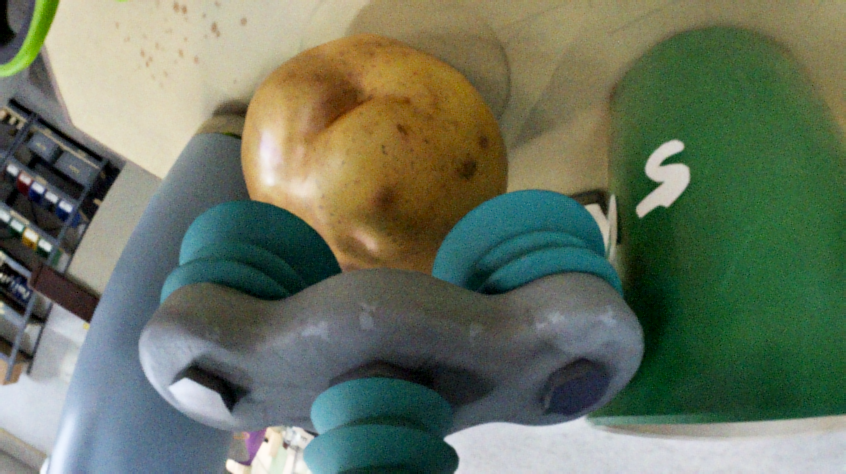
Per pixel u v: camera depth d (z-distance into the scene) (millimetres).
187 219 120
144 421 92
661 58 70
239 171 133
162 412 98
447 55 103
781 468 165
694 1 60
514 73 103
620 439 315
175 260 113
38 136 1713
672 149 59
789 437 57
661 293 51
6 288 1487
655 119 67
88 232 321
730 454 213
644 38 76
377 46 78
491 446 446
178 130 177
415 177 71
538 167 138
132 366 96
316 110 73
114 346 96
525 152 133
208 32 109
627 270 64
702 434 78
